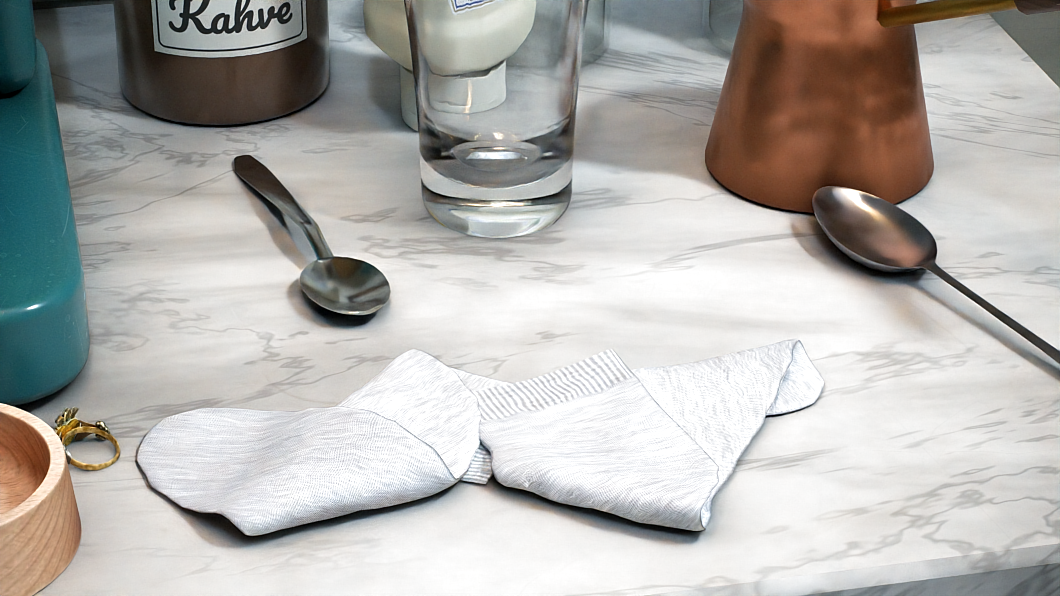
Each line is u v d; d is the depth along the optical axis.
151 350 0.894
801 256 0.953
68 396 0.868
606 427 0.843
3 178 0.916
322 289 0.925
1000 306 0.922
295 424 0.833
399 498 0.804
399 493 0.803
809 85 0.966
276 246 0.959
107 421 0.854
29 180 0.914
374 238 0.965
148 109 1.050
